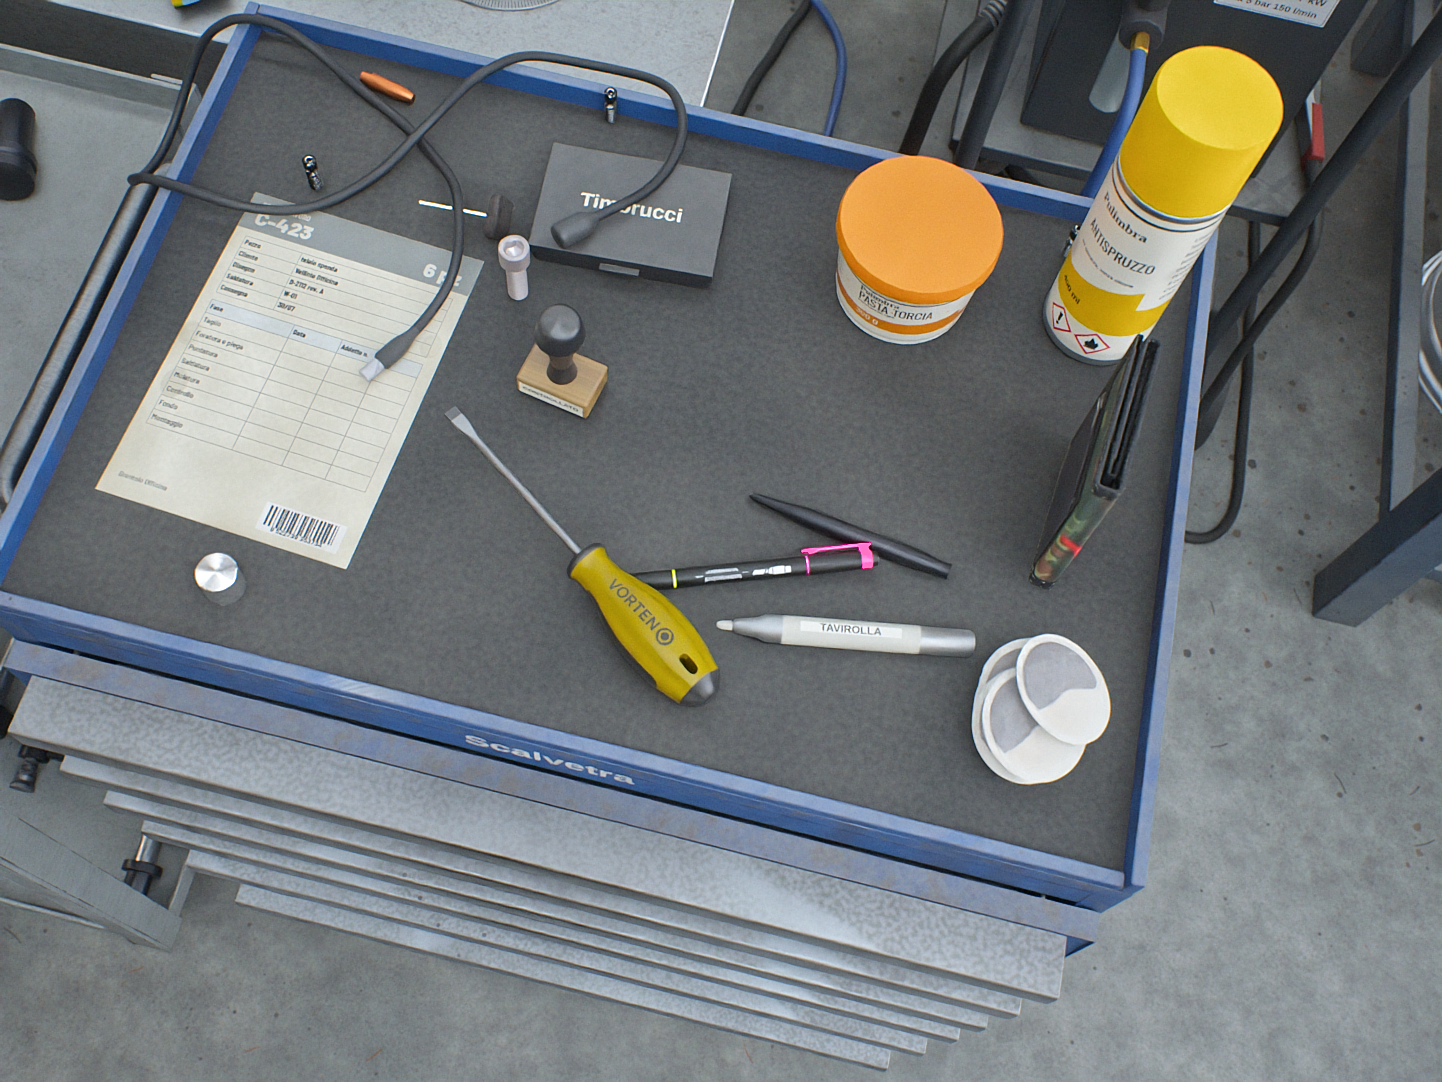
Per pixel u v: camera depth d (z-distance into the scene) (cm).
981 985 80.4
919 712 79.1
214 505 81.1
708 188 89.7
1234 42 135.7
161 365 84.4
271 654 78.0
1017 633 81.3
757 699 78.8
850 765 77.6
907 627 79.5
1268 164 153.0
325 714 89.0
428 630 79.1
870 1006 102.3
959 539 83.3
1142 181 74.3
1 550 77.8
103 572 79.2
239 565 79.9
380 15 110.1
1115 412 72.8
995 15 152.9
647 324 87.6
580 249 87.4
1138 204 75.5
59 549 79.6
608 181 89.4
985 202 84.5
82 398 82.6
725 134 93.1
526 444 83.9
